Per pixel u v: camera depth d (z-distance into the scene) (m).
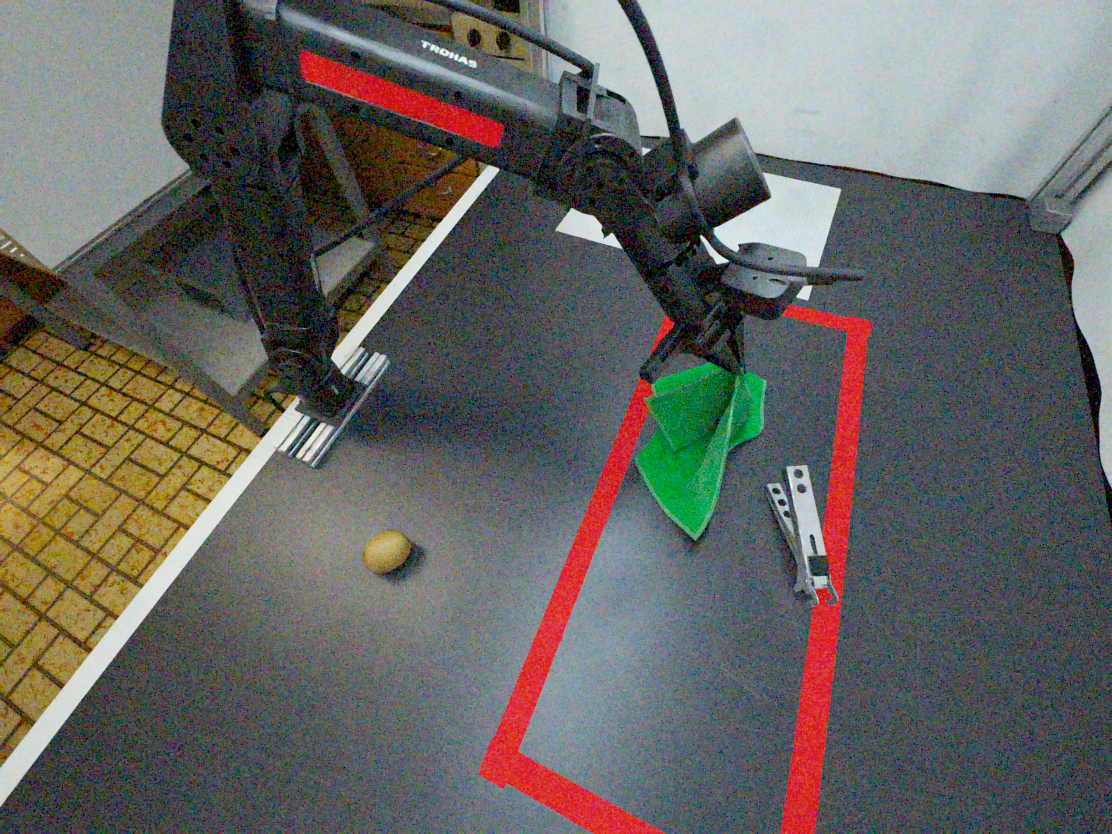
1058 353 0.605
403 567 0.520
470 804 0.405
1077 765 0.385
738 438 0.558
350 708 0.451
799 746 0.409
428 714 0.444
